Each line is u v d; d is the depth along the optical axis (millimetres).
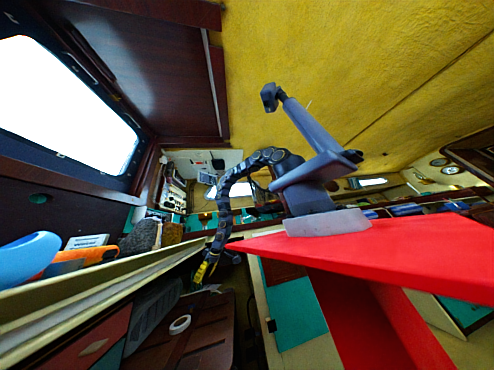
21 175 266
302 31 455
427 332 152
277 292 582
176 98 671
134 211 565
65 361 171
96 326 213
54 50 402
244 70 553
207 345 270
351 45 517
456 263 55
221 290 983
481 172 1322
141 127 767
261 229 760
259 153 385
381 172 1840
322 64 570
